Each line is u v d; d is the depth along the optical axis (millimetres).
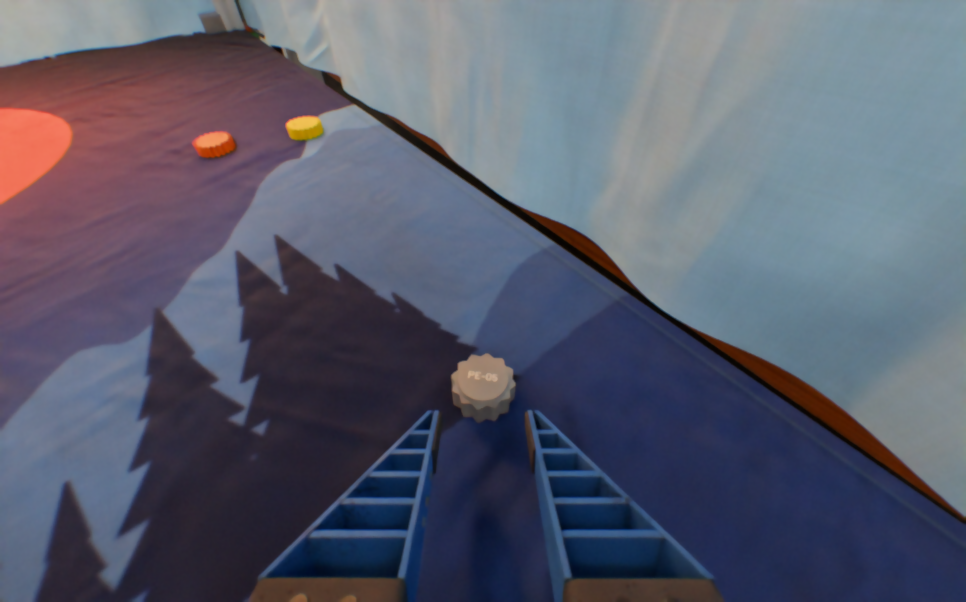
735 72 145
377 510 111
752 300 184
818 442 169
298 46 526
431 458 134
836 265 154
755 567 139
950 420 145
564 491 122
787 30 127
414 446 144
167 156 363
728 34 143
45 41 588
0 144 387
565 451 131
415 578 101
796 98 133
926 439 153
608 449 169
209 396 190
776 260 167
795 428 173
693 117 166
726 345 339
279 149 368
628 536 98
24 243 277
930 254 133
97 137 394
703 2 149
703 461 164
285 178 331
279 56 570
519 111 250
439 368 199
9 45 563
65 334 219
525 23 215
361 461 167
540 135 249
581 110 222
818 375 183
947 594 133
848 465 162
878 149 128
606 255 410
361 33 376
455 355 204
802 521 149
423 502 115
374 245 267
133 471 166
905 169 127
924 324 143
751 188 157
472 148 313
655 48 175
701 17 151
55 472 167
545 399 186
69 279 250
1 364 206
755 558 141
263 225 286
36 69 551
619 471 162
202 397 190
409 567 93
